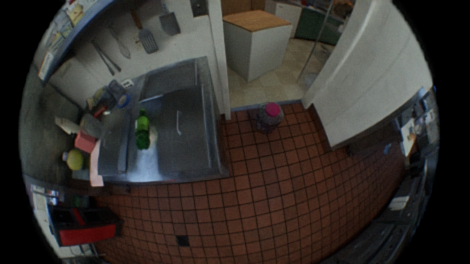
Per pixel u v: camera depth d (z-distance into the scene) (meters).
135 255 0.855
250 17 1.116
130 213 1.098
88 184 0.590
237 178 1.242
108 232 0.744
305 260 0.801
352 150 1.064
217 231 1.048
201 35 0.524
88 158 0.447
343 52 0.624
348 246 0.625
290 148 1.320
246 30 0.993
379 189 0.929
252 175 1.245
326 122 1.169
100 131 0.505
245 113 1.503
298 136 1.364
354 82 0.661
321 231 0.928
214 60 0.703
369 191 0.973
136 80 0.618
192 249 0.964
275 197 1.147
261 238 0.993
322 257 0.765
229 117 1.429
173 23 0.403
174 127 0.403
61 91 0.341
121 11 0.236
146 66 0.608
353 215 0.909
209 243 0.996
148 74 0.605
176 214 1.120
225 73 0.810
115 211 1.089
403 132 0.355
